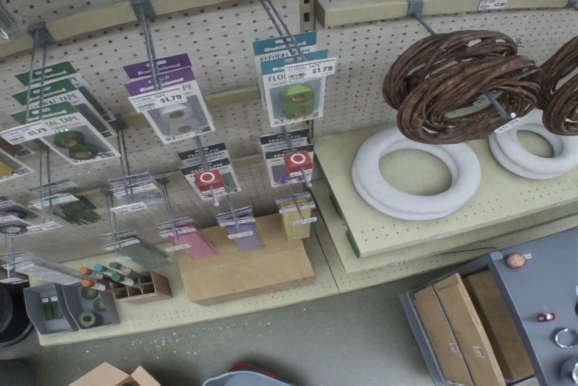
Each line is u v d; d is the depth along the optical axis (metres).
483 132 0.674
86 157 0.611
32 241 1.420
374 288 1.779
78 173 1.038
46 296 1.667
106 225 1.433
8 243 1.385
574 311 0.871
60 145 0.558
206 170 0.728
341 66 0.855
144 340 1.715
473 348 0.976
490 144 1.084
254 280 1.436
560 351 0.829
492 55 0.587
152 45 0.523
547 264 0.932
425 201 0.950
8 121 0.759
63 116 0.509
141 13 0.515
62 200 0.778
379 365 1.621
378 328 1.696
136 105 0.437
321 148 1.130
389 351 1.647
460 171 0.997
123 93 0.781
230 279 1.442
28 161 0.920
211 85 0.826
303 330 1.711
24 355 1.685
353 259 1.325
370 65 0.871
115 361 1.672
